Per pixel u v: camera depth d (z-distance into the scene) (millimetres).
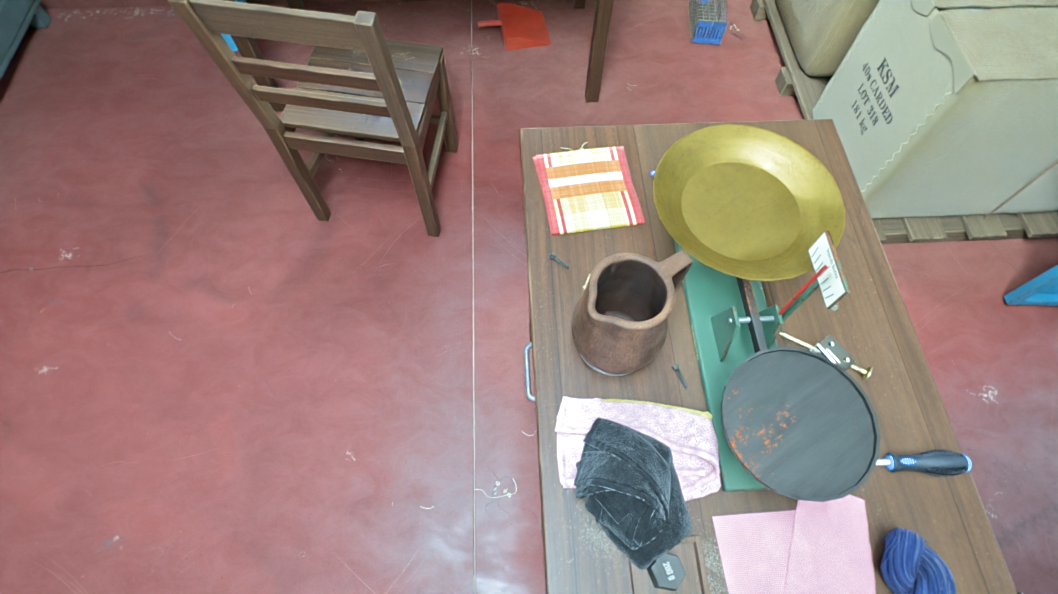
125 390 1703
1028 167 1686
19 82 2266
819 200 780
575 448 740
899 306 871
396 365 1753
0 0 2174
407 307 1844
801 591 689
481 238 1969
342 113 1626
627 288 790
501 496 1582
